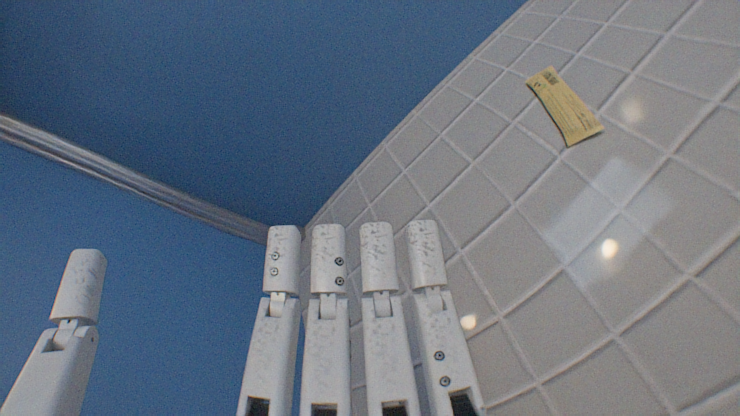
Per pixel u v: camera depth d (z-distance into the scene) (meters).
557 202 0.237
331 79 0.409
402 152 0.484
